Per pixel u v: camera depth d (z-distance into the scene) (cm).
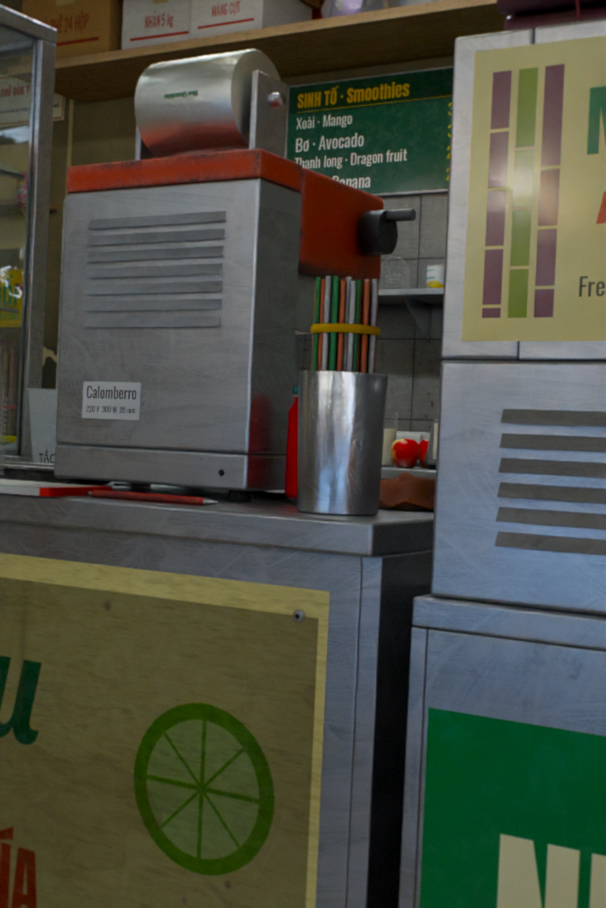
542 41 101.7
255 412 128.8
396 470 327.1
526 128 102.2
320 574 111.7
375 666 108.7
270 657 114.2
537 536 101.3
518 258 102.5
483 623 102.6
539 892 99.8
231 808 116.2
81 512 123.4
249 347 127.9
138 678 122.0
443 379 105.8
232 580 116.5
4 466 153.9
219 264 129.9
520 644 100.9
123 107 455.1
